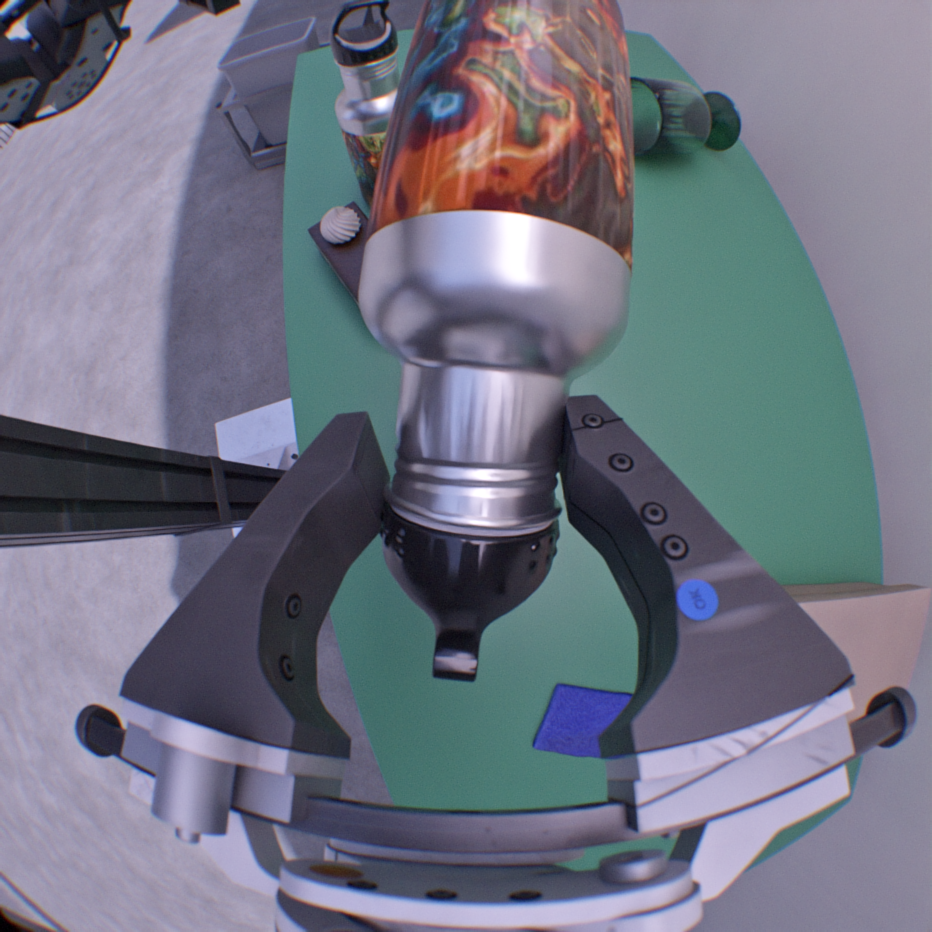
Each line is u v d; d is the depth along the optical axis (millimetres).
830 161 298
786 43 232
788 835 292
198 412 1110
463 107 61
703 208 370
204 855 914
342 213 288
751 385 349
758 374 350
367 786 1005
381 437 334
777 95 315
